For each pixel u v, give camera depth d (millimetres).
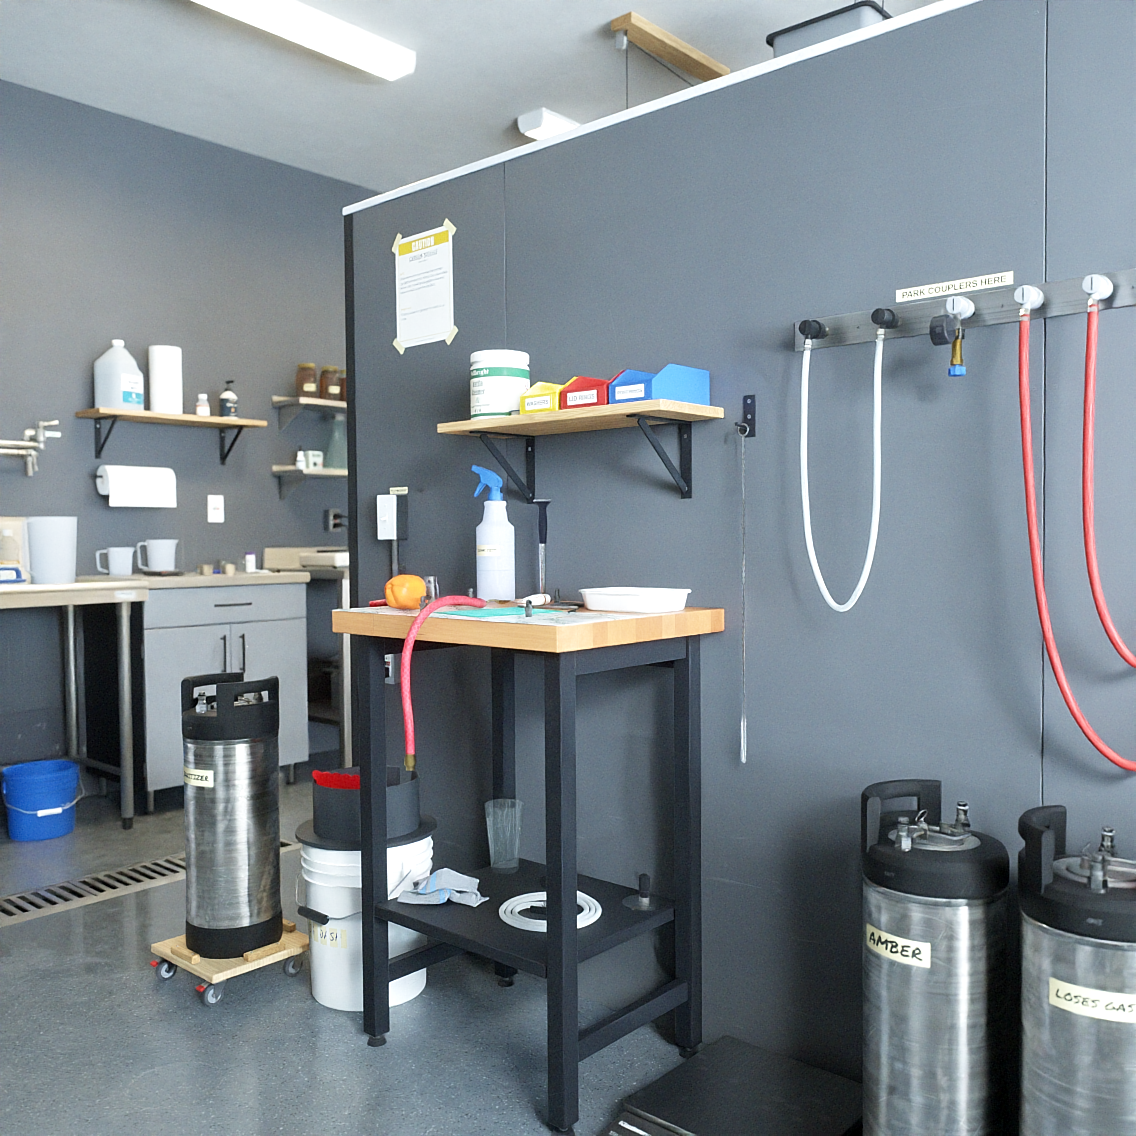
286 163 4966
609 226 2292
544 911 2086
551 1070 1845
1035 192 1709
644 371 2241
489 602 2377
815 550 1988
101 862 3442
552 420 2137
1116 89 1627
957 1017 1577
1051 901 1452
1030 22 1707
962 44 1780
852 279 1923
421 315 2704
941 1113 1585
